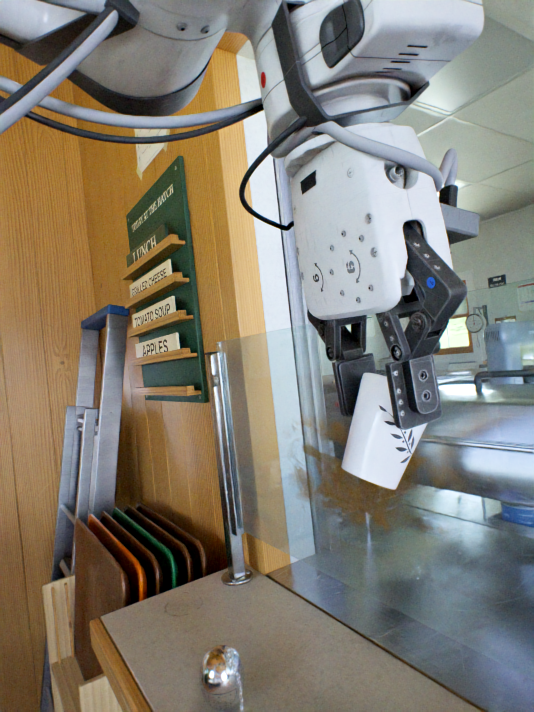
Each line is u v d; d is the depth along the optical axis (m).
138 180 1.250
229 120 0.294
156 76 0.288
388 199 0.240
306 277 0.315
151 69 0.280
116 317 1.378
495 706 0.488
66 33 0.261
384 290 0.246
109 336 1.363
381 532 0.989
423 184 0.248
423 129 2.730
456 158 0.310
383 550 0.900
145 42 0.257
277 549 0.869
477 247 5.091
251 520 0.879
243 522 0.906
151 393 1.164
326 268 0.287
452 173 0.309
